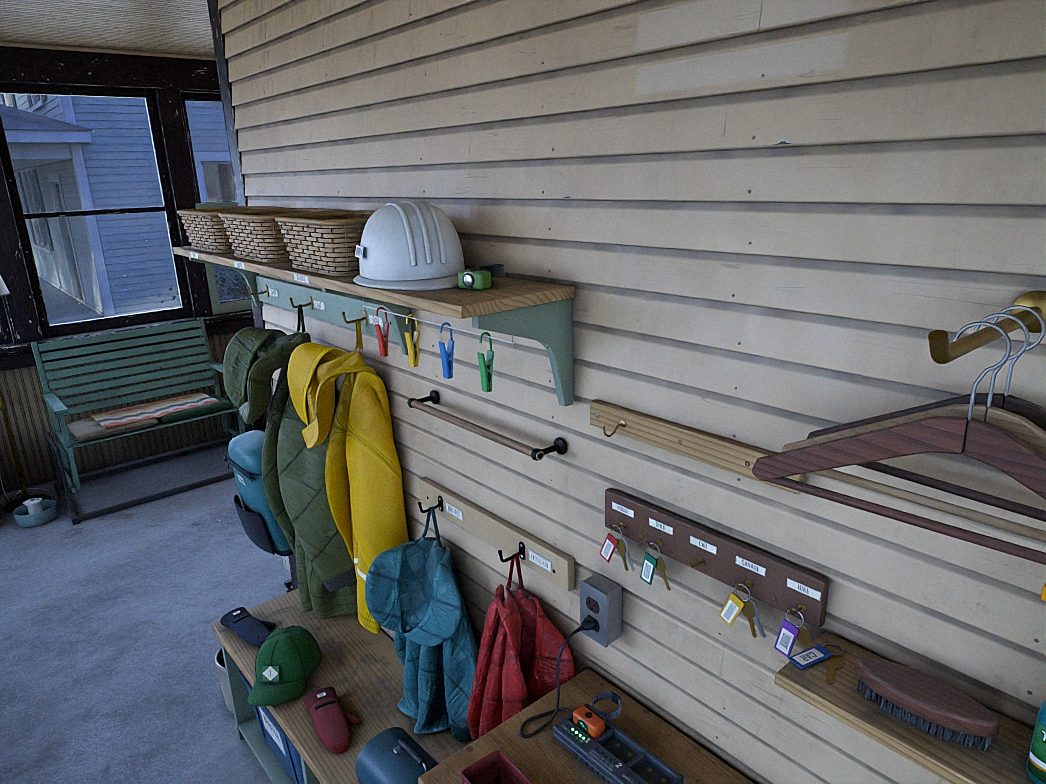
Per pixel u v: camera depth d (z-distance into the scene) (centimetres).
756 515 105.7
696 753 122.4
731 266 100.1
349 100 170.3
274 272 163.5
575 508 138.3
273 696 191.4
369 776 151.3
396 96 154.3
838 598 98.1
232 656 216.0
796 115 88.2
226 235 199.8
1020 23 69.3
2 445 439.3
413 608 171.2
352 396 181.5
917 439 68.9
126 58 439.7
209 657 284.7
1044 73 68.9
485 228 140.4
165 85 456.4
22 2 316.6
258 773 228.3
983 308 77.0
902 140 79.3
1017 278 74.3
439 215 131.5
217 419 522.2
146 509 415.8
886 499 90.2
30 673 278.9
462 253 136.3
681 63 99.2
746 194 95.4
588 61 111.2
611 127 111.2
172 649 290.3
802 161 89.1
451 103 140.8
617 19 106.1
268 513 234.3
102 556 364.8
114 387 473.4
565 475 138.3
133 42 414.2
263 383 198.4
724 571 110.0
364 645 216.4
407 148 156.1
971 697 81.4
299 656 198.7
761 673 111.7
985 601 83.4
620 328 118.2
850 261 86.6
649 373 115.4
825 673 91.6
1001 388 77.1
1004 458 63.8
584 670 143.6
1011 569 80.3
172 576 344.1
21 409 442.1
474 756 123.4
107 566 355.1
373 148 167.3
